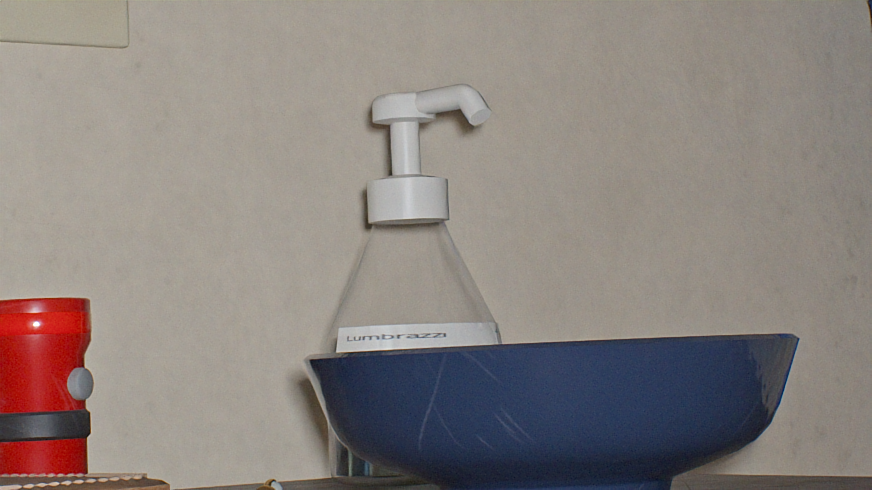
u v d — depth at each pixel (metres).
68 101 0.832
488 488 0.606
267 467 0.865
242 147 0.875
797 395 1.037
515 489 0.603
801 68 1.063
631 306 0.983
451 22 0.942
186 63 0.864
